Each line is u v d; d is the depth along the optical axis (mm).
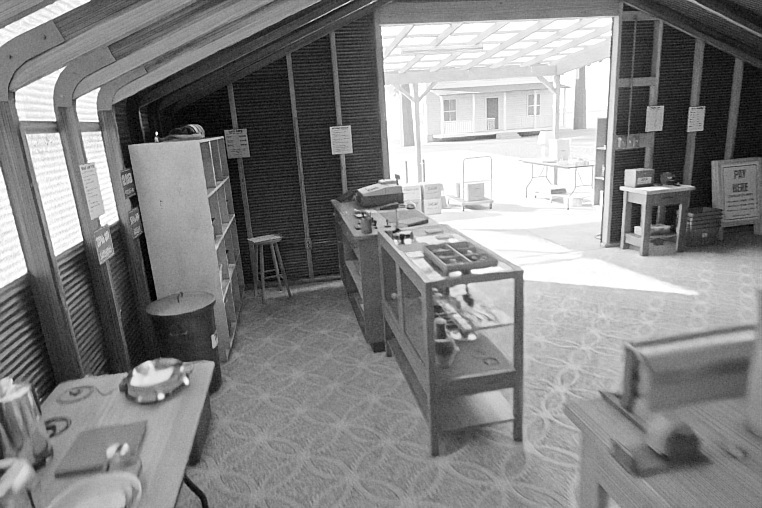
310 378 3439
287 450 2695
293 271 5538
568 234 6826
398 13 4994
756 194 6090
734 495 1076
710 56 5814
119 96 3074
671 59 5741
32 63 1906
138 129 3693
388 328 3612
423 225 3652
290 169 5265
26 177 1998
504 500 2247
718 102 5983
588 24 6602
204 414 2851
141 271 3353
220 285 3626
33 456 1483
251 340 4118
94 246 2684
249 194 5252
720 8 4929
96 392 1940
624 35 5569
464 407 2733
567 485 2311
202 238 3522
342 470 2511
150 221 3431
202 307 3142
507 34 7396
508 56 9014
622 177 5992
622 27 5539
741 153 6209
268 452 2689
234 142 5006
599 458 1372
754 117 6114
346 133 5183
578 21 6762
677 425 1156
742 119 6097
